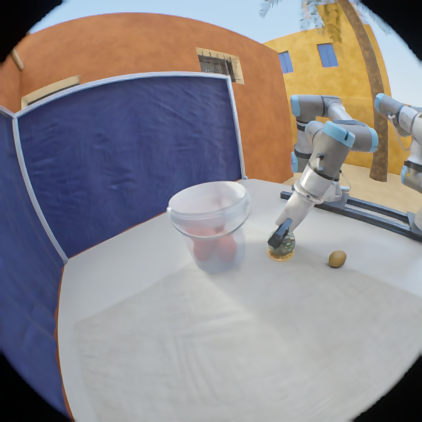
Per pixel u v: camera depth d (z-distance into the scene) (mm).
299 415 74
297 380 139
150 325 291
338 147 206
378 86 1560
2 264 146
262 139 2551
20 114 254
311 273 342
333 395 82
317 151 243
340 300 248
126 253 558
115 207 680
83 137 501
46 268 369
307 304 273
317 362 155
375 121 2100
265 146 2644
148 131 673
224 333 261
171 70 1349
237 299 332
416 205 1356
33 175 395
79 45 643
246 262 433
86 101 457
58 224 514
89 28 587
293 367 164
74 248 579
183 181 870
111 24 704
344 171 3399
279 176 3162
